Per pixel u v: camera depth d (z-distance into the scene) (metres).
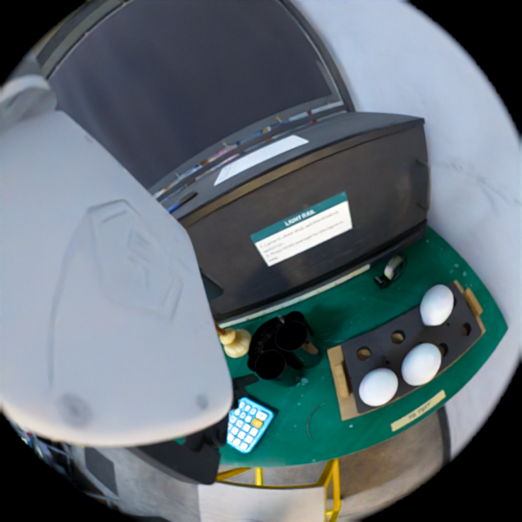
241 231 0.321
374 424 0.159
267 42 0.289
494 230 0.118
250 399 0.311
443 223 0.318
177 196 0.514
